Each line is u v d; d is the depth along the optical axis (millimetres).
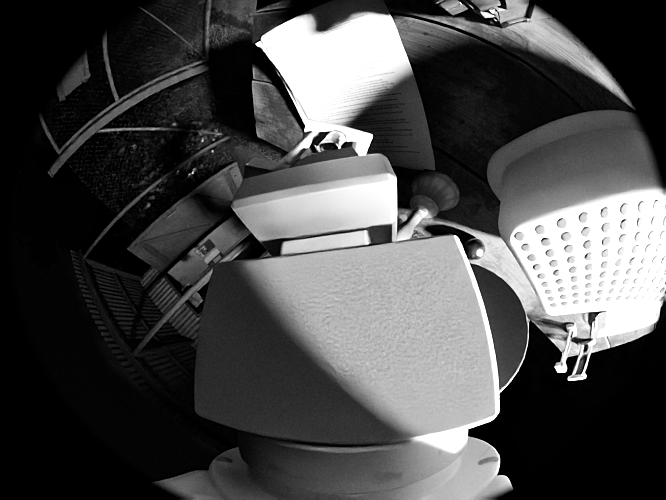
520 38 54
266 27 190
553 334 305
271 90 336
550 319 294
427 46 139
